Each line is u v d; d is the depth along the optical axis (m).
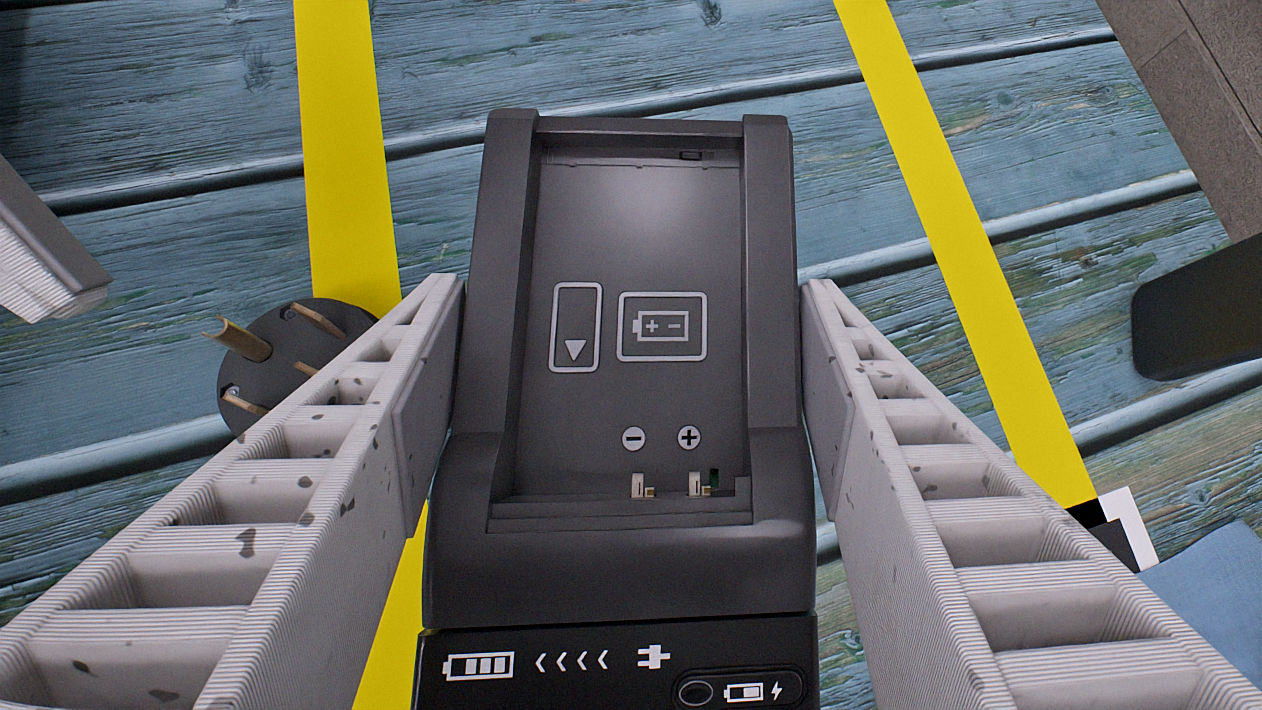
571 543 0.096
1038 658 0.061
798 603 0.099
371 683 0.279
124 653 0.055
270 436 0.077
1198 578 0.368
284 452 0.080
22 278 0.072
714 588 0.097
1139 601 0.067
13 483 0.280
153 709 0.058
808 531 0.100
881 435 0.086
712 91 0.432
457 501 0.096
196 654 0.056
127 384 0.303
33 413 0.291
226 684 0.053
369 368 0.089
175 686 0.057
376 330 0.097
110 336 0.309
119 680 0.056
